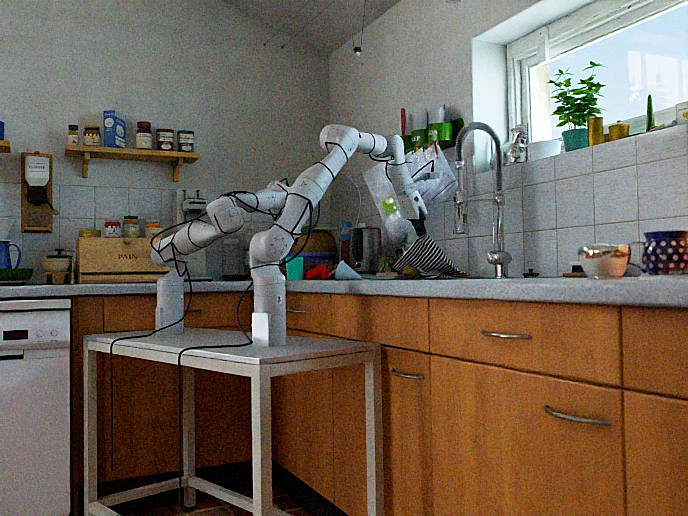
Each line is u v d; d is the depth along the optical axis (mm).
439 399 1621
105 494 2529
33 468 2211
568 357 1232
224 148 3353
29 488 2204
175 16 3268
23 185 2919
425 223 2732
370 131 3192
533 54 2425
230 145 3368
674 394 1029
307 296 2392
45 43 3003
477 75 2465
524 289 1290
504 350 1398
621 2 2030
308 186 1906
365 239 2847
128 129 3149
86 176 3029
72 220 3017
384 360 1873
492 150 2456
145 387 2561
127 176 3139
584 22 2166
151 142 3088
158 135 3095
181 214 3095
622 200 1822
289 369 1620
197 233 2057
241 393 2728
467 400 1517
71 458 2529
